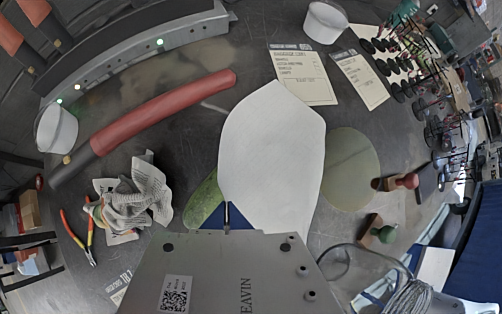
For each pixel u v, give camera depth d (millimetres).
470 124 429
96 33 163
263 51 292
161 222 218
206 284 60
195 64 272
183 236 90
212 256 78
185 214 198
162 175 211
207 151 249
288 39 307
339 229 251
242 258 78
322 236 246
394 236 196
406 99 329
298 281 64
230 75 242
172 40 251
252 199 213
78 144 221
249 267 73
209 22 247
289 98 255
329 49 317
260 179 214
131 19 183
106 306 172
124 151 233
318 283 62
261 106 219
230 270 70
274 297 56
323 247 243
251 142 203
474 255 466
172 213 214
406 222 269
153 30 224
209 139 252
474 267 379
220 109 262
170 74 264
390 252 254
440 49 506
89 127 230
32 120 264
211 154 249
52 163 204
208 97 264
